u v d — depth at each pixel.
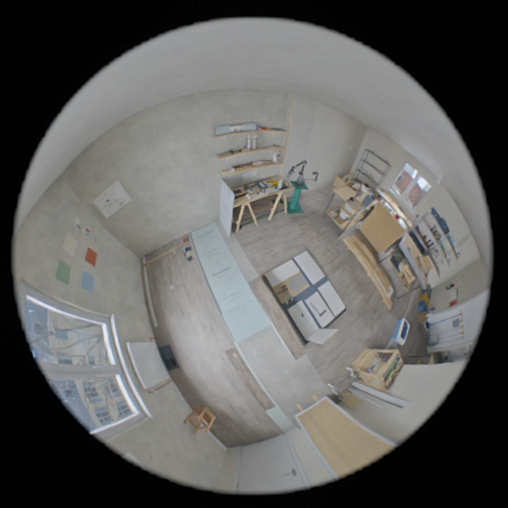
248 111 1.221
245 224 2.791
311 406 1.109
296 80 0.398
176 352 1.618
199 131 1.237
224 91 0.828
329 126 1.772
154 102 0.515
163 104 0.656
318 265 2.372
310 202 3.230
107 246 1.394
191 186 1.927
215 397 1.279
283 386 1.397
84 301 0.652
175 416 0.738
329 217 2.712
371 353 1.291
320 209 3.114
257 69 0.271
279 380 1.456
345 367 1.435
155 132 0.925
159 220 2.073
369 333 1.671
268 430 0.912
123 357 0.812
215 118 1.161
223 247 2.553
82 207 0.819
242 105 1.106
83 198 0.784
